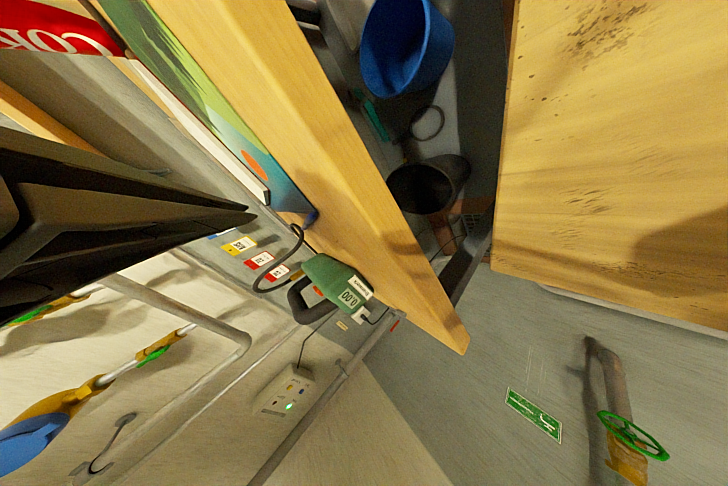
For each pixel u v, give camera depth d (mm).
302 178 112
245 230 496
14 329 291
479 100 439
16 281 53
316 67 70
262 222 523
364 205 91
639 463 330
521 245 95
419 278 130
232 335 408
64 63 308
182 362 426
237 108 97
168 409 347
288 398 544
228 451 496
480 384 585
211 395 466
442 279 279
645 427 407
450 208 949
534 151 63
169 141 393
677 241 56
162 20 78
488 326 745
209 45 68
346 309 225
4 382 288
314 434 631
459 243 1176
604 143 51
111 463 311
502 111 426
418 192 725
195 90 117
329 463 549
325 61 628
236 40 56
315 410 588
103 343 349
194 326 366
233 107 99
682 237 55
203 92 109
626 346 537
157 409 403
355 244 147
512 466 426
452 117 505
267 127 89
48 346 311
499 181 79
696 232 53
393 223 107
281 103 65
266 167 145
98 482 355
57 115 306
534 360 589
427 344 773
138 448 387
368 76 439
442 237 1187
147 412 394
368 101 629
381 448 537
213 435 473
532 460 423
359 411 644
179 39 81
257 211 513
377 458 521
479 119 467
